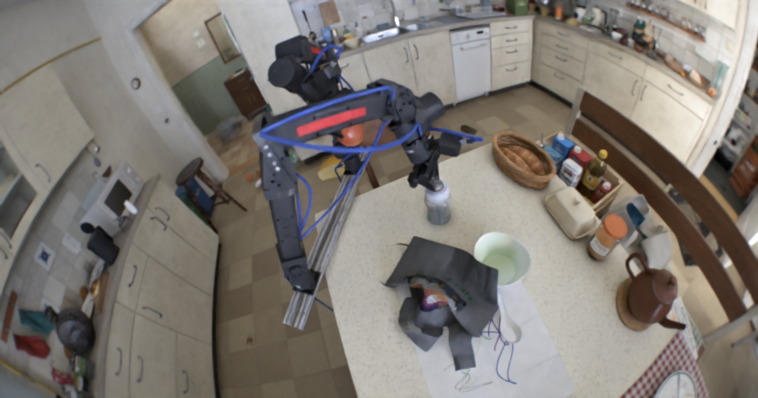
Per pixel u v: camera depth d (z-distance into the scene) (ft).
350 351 1.711
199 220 5.423
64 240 1.993
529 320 1.549
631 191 4.381
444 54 6.412
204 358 3.541
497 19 5.853
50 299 1.264
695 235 1.476
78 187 2.678
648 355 0.977
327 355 3.906
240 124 12.284
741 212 2.266
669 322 0.896
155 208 3.881
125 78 4.453
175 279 3.824
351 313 1.924
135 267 2.858
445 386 1.403
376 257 2.227
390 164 6.846
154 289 3.142
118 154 4.258
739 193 2.497
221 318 4.742
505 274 1.822
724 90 1.771
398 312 1.853
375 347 1.700
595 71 5.025
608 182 2.532
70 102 1.929
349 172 2.946
